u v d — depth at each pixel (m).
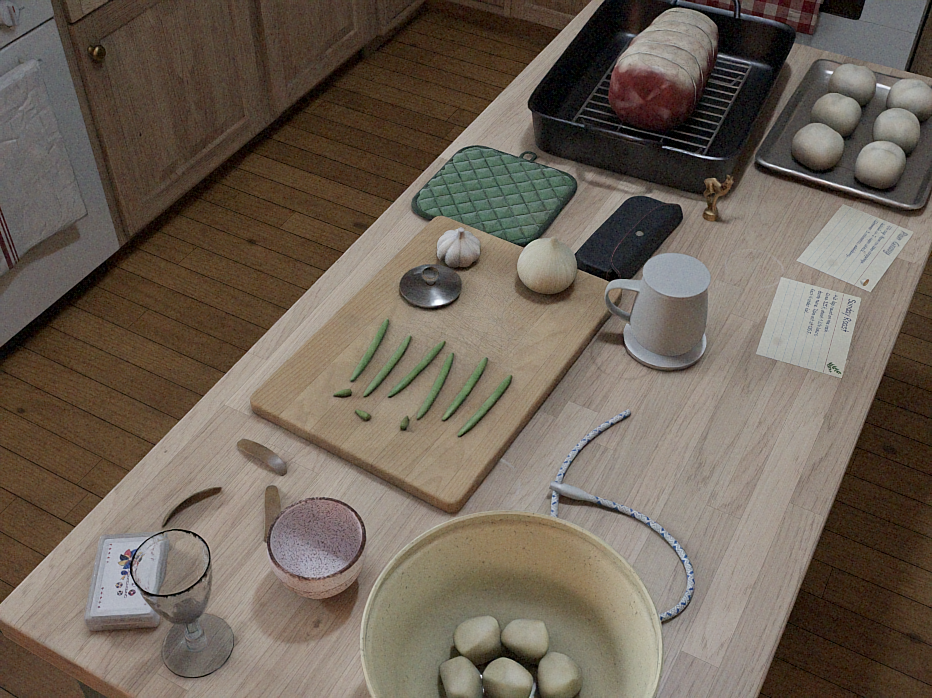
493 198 1.502
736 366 1.293
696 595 1.071
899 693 1.981
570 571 1.007
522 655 0.989
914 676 2.005
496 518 1.002
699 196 1.527
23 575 2.147
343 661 1.019
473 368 1.260
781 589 1.077
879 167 1.511
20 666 2.009
